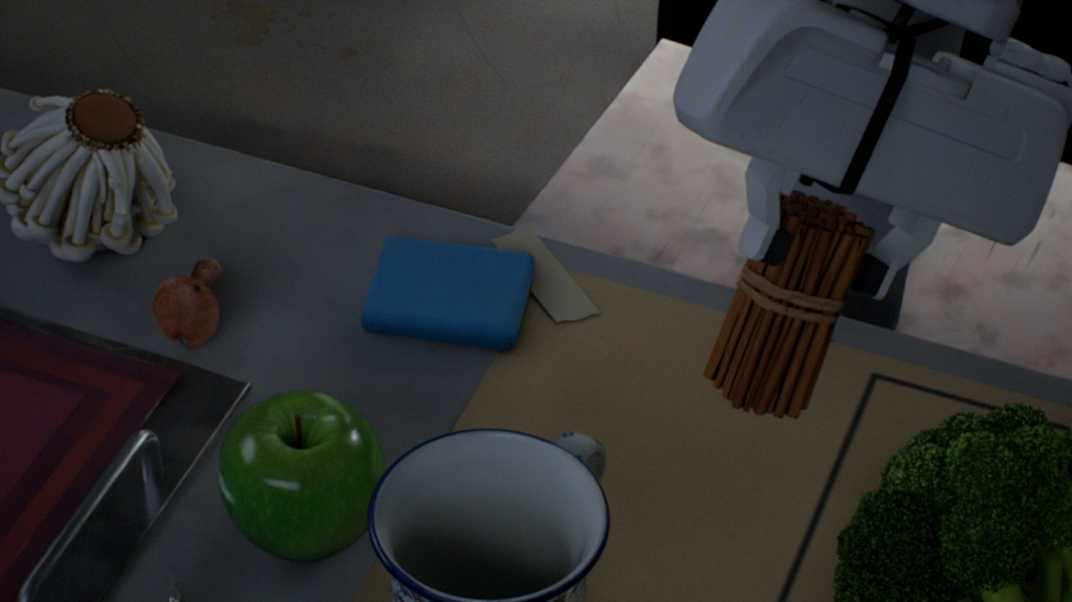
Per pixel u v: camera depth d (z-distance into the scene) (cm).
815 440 119.6
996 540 100.3
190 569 112.8
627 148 167.1
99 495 110.4
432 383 122.5
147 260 129.3
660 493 116.7
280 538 109.3
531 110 286.4
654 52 175.7
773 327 110.4
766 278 110.2
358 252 130.1
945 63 111.0
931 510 102.9
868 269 110.9
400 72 291.8
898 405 121.6
